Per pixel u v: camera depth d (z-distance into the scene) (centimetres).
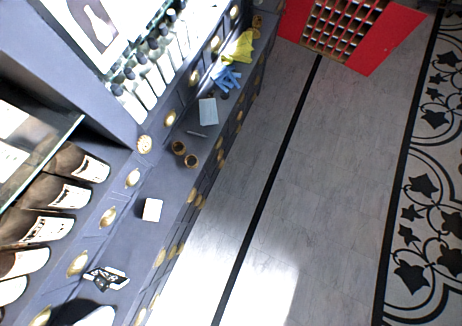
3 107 48.4
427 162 173.5
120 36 57.6
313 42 221.7
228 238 158.4
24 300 61.6
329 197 166.3
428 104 191.9
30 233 55.6
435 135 181.4
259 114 195.6
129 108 70.1
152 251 85.6
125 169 77.0
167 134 99.8
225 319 140.7
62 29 45.9
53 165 55.3
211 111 107.5
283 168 176.2
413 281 145.4
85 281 82.9
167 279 141.1
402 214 160.1
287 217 162.1
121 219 88.9
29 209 54.7
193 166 94.8
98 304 80.1
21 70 40.5
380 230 156.6
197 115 107.8
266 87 206.2
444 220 158.0
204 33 96.5
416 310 140.1
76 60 44.6
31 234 55.8
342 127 187.6
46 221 58.3
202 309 143.1
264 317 140.3
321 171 174.0
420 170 171.4
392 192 166.0
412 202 162.9
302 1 186.7
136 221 90.1
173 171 97.5
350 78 205.8
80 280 80.0
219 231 160.4
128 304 79.6
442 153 175.7
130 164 80.3
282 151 181.7
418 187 166.7
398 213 160.4
